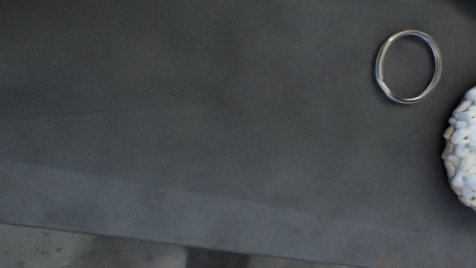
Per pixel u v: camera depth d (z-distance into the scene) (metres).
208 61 0.201
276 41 0.213
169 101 0.196
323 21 0.222
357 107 0.235
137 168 0.193
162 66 0.193
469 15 0.259
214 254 1.231
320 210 0.232
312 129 0.226
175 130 0.198
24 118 0.174
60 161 0.181
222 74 0.204
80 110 0.182
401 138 0.249
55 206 0.182
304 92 0.222
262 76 0.212
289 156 0.222
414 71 0.247
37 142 0.177
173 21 0.193
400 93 0.245
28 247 1.046
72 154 0.182
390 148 0.246
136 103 0.190
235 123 0.209
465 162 0.249
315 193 0.230
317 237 0.233
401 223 0.255
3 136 0.172
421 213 0.260
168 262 1.183
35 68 0.174
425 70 0.250
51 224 0.182
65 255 1.080
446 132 0.255
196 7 0.196
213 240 0.210
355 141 0.237
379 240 0.250
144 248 1.154
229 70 0.205
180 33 0.195
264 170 0.217
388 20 0.237
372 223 0.247
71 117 0.181
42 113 0.176
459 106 0.255
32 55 0.173
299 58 0.219
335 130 0.231
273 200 0.221
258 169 0.216
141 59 0.189
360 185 0.241
